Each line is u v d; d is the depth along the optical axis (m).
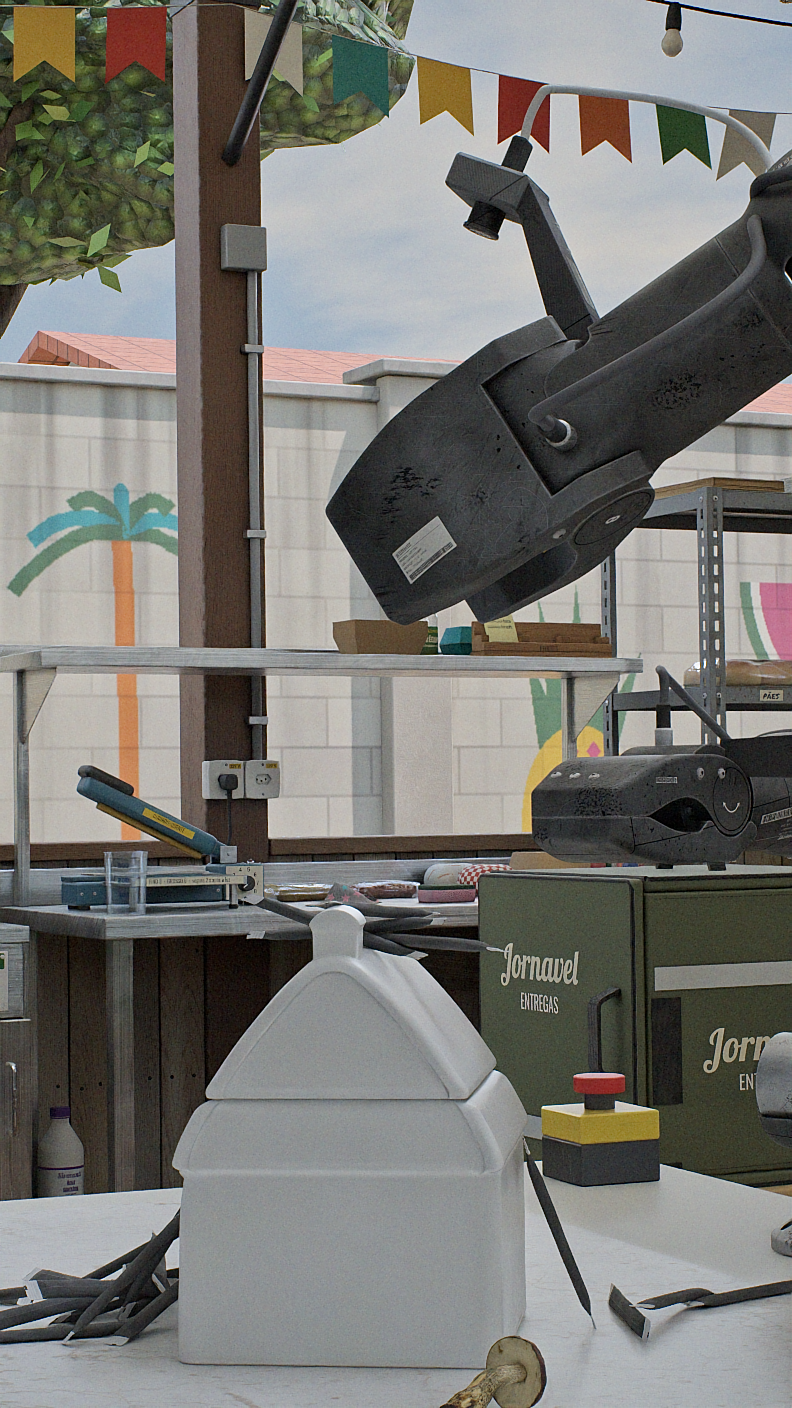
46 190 11.336
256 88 5.175
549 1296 1.523
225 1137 1.351
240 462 5.295
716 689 5.234
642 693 5.464
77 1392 1.291
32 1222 1.817
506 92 5.589
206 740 5.238
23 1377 1.326
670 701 5.366
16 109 11.090
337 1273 1.340
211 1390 1.291
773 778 1.570
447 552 1.069
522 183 1.121
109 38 5.191
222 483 5.276
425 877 5.324
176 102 5.392
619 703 5.547
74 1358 1.370
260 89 5.172
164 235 11.323
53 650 4.776
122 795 4.812
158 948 5.198
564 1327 1.433
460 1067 1.361
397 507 1.081
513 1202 1.411
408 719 10.485
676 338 1.004
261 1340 1.345
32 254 11.462
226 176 5.307
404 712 10.479
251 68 5.320
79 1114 5.099
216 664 4.919
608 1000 3.451
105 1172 5.118
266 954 5.277
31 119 11.153
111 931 4.455
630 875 3.445
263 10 10.942
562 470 1.060
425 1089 1.338
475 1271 1.331
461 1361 1.331
